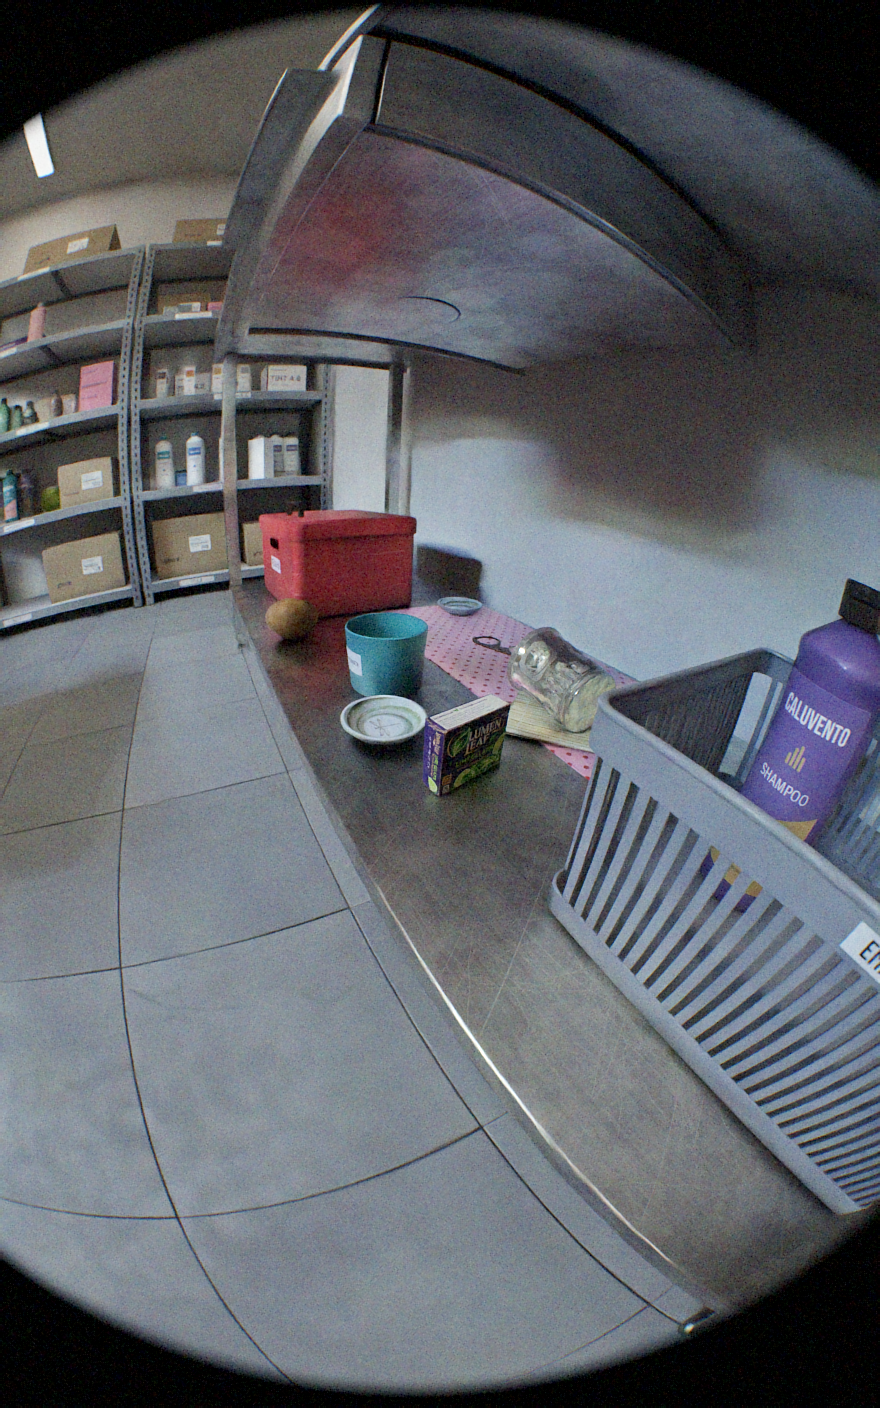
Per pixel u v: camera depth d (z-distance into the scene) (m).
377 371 1.263
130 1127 0.192
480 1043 0.189
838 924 0.086
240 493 2.022
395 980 0.401
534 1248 0.124
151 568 1.936
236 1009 0.347
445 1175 0.206
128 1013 0.308
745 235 0.155
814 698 0.183
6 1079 0.166
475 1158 0.221
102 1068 0.239
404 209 0.175
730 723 0.336
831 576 0.348
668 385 0.468
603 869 0.301
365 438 1.463
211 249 1.027
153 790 0.643
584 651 0.794
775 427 0.349
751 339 0.266
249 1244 0.116
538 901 0.283
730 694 0.306
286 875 0.523
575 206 0.146
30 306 0.830
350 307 0.378
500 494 0.902
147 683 0.999
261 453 1.699
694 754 0.311
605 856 0.212
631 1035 0.182
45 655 1.172
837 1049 0.069
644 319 0.306
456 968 0.236
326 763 0.424
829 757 0.177
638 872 0.189
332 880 0.523
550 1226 0.144
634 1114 0.135
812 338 0.229
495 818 0.363
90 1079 0.221
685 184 0.121
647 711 0.240
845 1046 0.066
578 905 0.240
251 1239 0.122
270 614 0.695
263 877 0.516
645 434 0.542
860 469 0.261
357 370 1.401
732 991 0.188
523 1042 0.188
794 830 0.203
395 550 0.855
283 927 0.451
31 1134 0.125
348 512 0.967
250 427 1.871
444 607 0.862
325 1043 0.327
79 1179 0.110
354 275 0.292
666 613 0.610
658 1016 0.176
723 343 0.288
